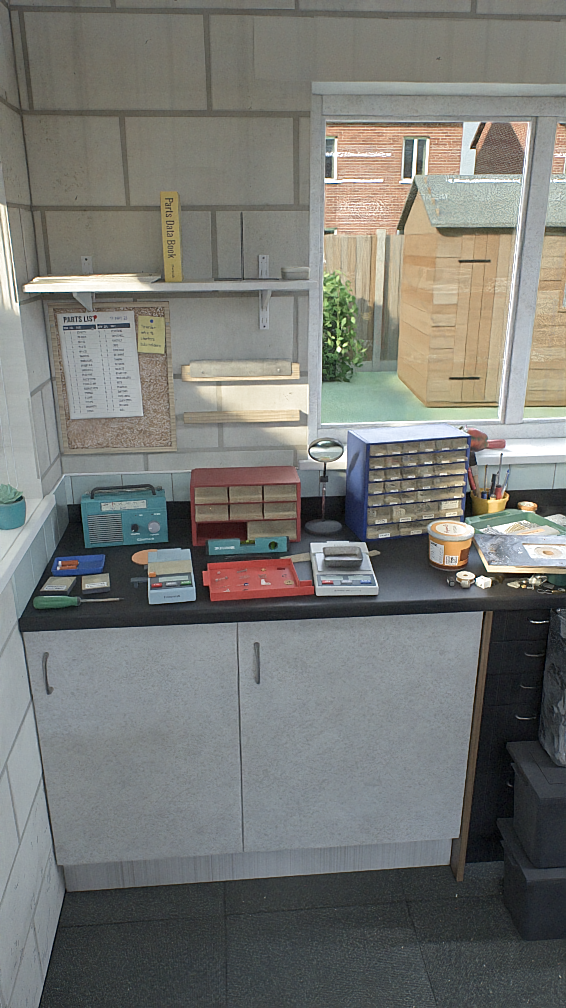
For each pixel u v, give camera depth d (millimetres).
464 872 2058
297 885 2020
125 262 1945
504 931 1881
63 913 1940
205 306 2002
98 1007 1701
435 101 2023
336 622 1717
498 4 1806
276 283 1764
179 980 1762
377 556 1934
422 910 1942
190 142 1858
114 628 1674
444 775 1903
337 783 1884
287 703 1785
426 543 2015
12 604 1594
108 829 1875
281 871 2039
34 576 1758
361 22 1794
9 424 1797
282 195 1920
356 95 2002
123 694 1738
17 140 1762
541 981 1754
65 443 2085
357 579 1736
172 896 1988
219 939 1865
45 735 1760
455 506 2067
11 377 1780
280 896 1986
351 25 1795
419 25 1806
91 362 2016
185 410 2099
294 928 1893
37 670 1696
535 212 2147
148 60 1787
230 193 1907
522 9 1814
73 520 2172
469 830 1977
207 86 1818
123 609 1663
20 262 1755
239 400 2101
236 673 1743
